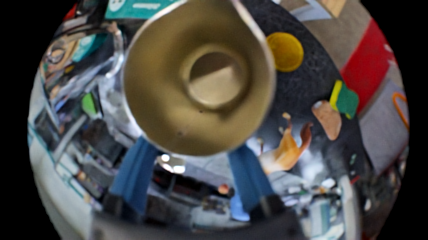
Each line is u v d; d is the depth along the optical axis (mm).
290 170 443
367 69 516
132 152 55
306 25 623
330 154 344
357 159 339
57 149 931
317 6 73
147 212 1854
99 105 602
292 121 282
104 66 157
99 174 1666
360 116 1025
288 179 789
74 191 944
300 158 381
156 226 1617
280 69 185
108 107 547
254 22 149
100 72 154
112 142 1739
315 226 2583
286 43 149
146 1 85
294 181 810
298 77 203
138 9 94
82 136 1318
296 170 440
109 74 220
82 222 677
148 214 1743
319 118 239
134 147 59
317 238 2098
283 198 1164
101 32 101
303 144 198
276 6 114
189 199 1838
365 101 822
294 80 210
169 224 1820
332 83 182
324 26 532
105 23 110
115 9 76
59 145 1028
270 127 308
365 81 645
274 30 151
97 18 94
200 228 2173
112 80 260
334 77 170
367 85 656
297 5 496
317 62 166
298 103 244
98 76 154
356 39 375
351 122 227
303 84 210
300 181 824
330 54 722
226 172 795
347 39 469
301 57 157
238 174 63
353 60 593
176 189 1856
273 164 220
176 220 2057
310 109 246
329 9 55
